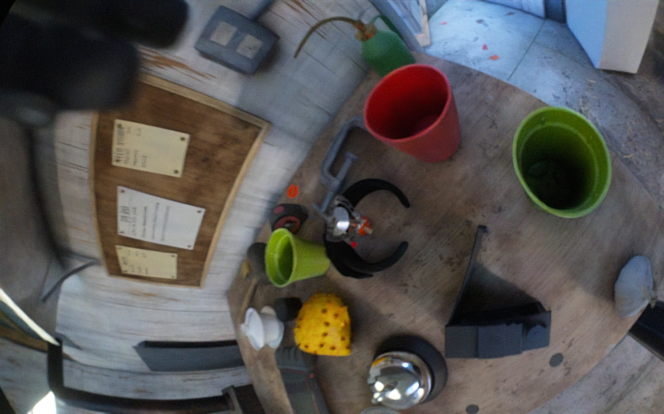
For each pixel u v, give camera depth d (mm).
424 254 245
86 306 295
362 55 295
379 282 279
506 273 173
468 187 223
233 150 377
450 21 1176
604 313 71
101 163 204
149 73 189
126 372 772
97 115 150
